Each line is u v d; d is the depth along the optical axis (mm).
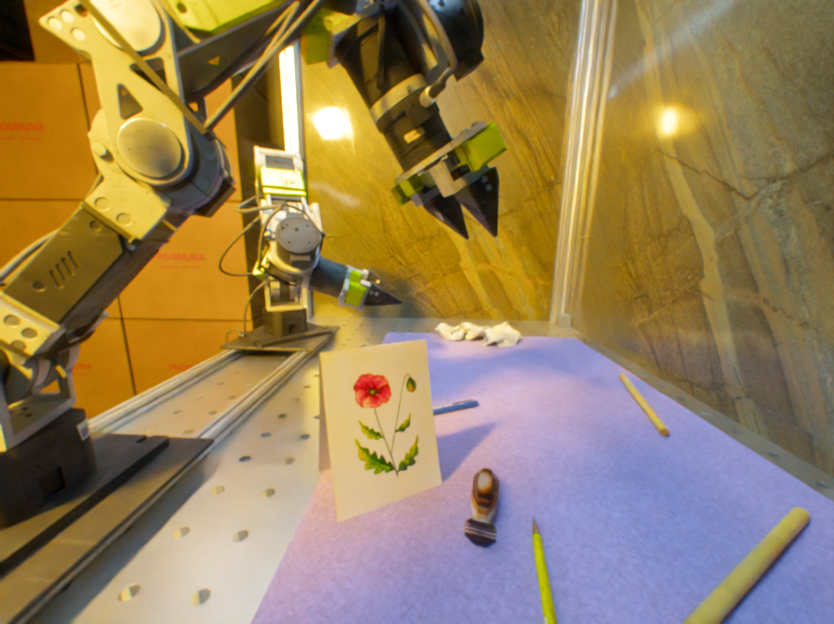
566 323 1027
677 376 589
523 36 941
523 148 1002
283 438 423
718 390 506
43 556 232
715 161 520
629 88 752
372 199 1056
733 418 480
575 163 968
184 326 1531
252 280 1520
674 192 606
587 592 235
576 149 959
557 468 366
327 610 221
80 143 1374
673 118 613
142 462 327
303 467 368
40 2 1639
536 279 1082
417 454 330
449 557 260
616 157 799
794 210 406
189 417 471
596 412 491
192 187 248
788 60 416
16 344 229
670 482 346
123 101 226
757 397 446
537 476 353
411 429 330
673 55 617
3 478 239
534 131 991
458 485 338
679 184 594
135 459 323
